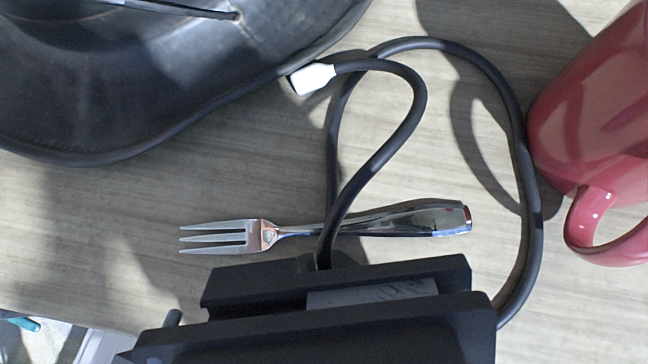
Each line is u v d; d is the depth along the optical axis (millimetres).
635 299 204
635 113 147
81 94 245
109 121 237
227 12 244
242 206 227
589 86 166
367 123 235
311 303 125
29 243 228
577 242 187
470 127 231
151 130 229
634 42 140
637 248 146
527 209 218
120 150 226
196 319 213
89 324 216
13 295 221
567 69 191
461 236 216
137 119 237
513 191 221
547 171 214
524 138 221
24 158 241
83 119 238
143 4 197
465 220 214
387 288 125
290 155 233
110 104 241
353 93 240
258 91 244
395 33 249
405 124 172
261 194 228
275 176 230
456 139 230
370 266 132
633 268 208
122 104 241
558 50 240
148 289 218
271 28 248
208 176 232
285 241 221
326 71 231
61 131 234
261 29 248
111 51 244
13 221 232
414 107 179
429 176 225
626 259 153
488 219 218
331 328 113
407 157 229
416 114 176
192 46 245
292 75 232
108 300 218
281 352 112
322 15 248
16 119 234
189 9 213
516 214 218
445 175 225
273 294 130
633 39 141
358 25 252
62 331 978
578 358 199
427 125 233
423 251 215
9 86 246
